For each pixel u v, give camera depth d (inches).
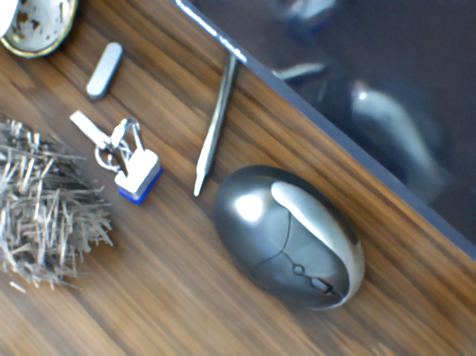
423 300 15.26
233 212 14.22
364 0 9.36
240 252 14.22
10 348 14.46
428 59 9.25
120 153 12.91
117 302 14.93
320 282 13.75
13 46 16.51
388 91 10.71
